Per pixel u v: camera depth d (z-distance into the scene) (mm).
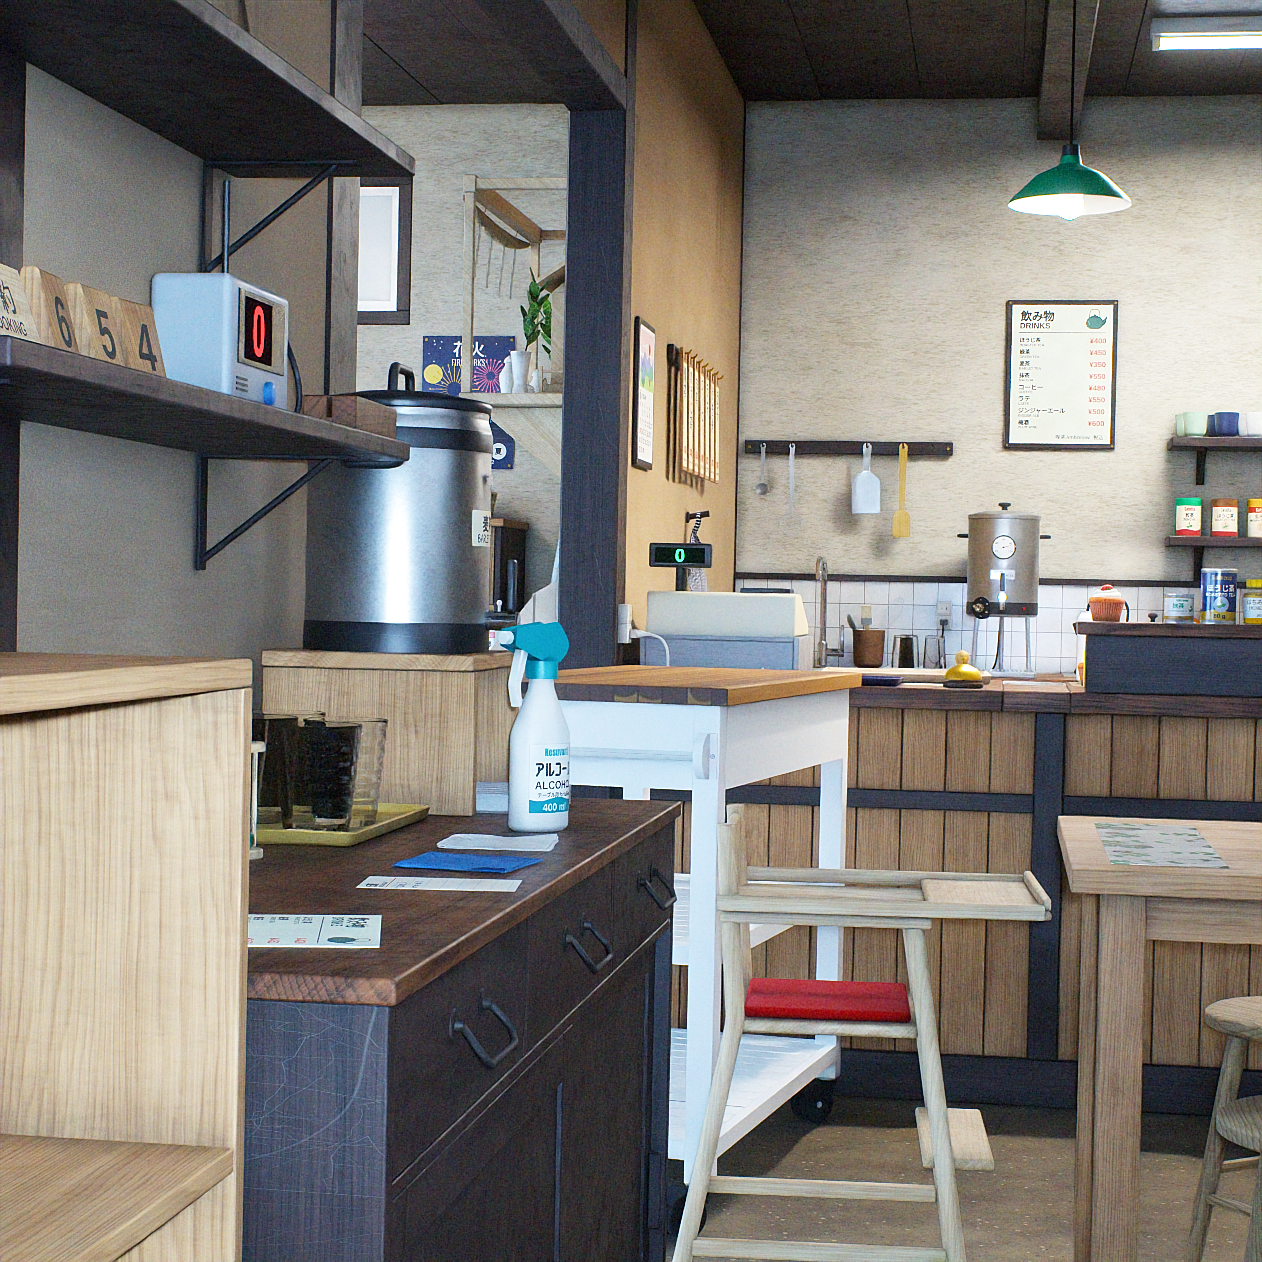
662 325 5578
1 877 1439
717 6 6019
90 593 2114
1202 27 6017
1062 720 4856
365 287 7403
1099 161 6999
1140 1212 4050
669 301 5684
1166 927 3044
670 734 3836
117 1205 1279
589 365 4966
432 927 1674
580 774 3886
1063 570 7034
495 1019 1775
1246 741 4814
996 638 7057
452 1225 1675
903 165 7091
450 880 1945
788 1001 3366
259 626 2598
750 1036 4769
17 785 1437
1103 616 4827
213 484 2436
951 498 7083
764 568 7176
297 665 2526
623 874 2371
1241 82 6771
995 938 4900
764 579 7165
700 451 6013
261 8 2554
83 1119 1433
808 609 7145
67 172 2039
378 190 7382
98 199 2110
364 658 2513
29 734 1435
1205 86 6824
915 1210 4031
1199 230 6956
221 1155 1398
